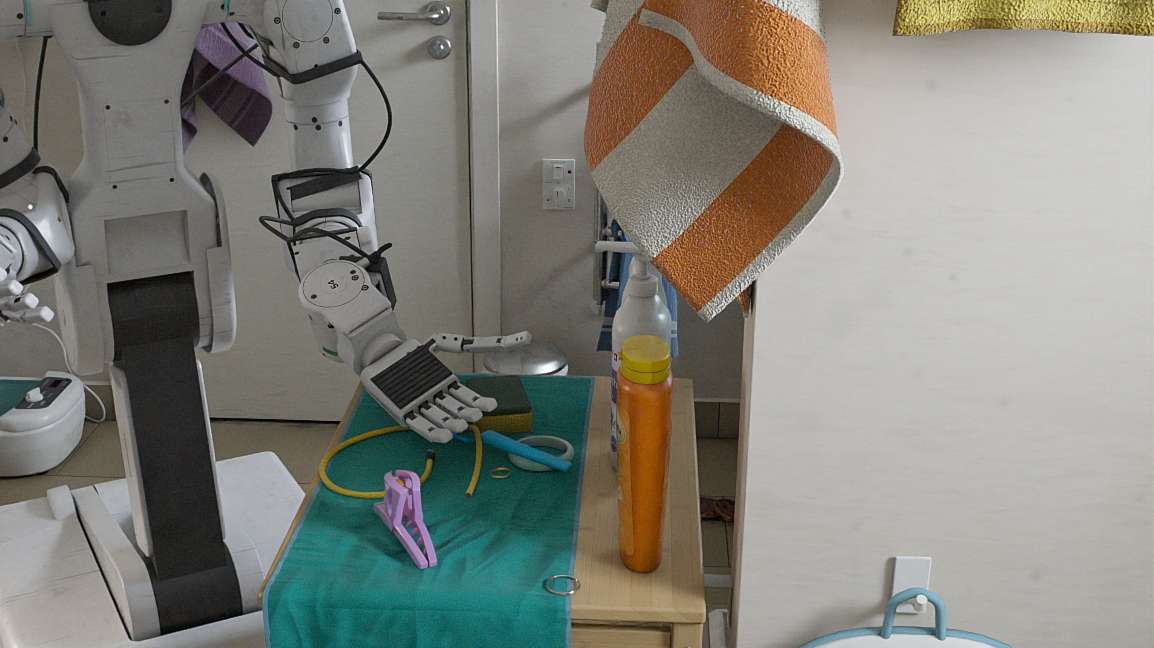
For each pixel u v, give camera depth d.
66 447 3.294
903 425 1.216
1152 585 1.259
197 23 1.822
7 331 3.465
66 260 1.849
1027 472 1.226
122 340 1.945
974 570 1.262
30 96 3.253
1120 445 1.213
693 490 1.501
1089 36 1.093
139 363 1.964
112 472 3.269
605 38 1.171
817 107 1.035
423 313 3.400
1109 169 1.129
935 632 1.242
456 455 1.570
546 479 1.520
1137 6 0.997
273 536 2.248
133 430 1.974
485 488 1.500
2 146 1.830
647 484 1.304
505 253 3.332
